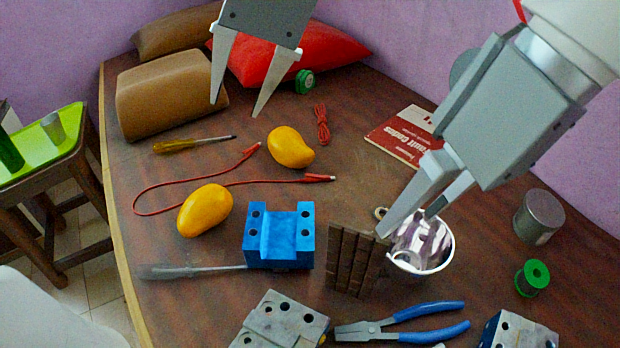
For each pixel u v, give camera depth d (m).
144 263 0.473
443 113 0.189
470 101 0.170
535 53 0.135
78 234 1.140
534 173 0.590
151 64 0.873
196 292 0.437
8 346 0.175
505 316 0.325
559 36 0.120
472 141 0.174
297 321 0.352
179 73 0.745
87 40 1.120
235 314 0.412
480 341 0.347
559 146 0.505
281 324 0.341
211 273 0.461
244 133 0.717
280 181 0.596
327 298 0.427
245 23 0.298
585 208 0.485
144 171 0.638
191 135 0.723
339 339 0.372
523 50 0.143
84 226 1.173
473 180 0.253
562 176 0.519
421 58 0.774
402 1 0.730
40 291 0.236
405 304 0.410
